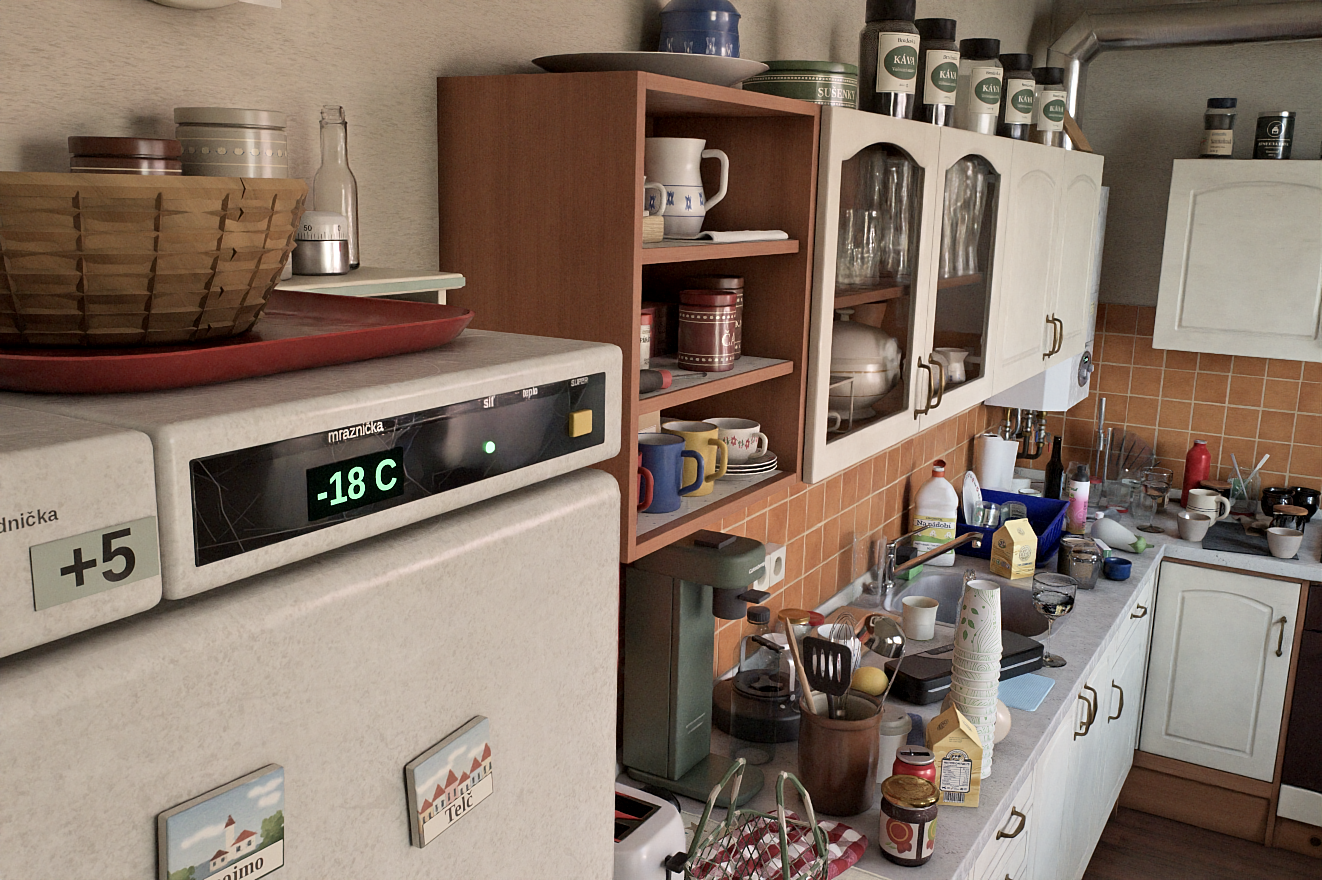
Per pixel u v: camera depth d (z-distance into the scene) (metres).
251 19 1.189
